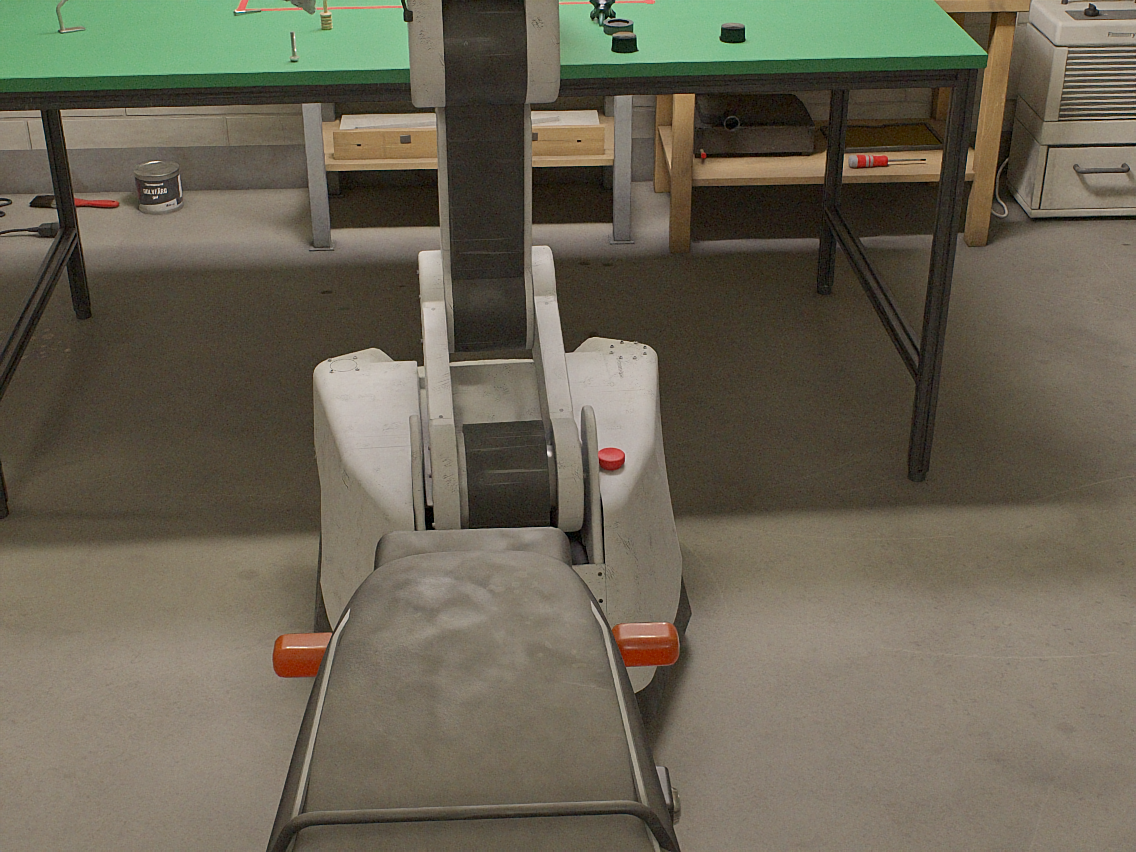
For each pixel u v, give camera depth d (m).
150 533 2.841
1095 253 3.890
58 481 2.993
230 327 3.551
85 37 2.677
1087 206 4.041
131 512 2.900
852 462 3.046
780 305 3.642
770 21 2.751
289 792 0.980
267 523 2.868
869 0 2.865
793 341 3.486
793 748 2.347
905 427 3.160
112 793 2.268
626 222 3.927
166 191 4.094
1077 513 2.890
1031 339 3.491
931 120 4.182
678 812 1.130
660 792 0.988
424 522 2.204
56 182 3.431
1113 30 3.825
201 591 2.689
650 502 2.343
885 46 2.622
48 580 2.717
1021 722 2.395
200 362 3.407
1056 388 3.298
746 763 2.319
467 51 2.141
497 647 1.060
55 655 2.540
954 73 2.608
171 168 4.113
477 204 2.329
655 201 4.187
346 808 0.960
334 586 2.379
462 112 2.233
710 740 2.362
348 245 3.943
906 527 2.852
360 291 3.712
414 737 0.995
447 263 2.398
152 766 2.316
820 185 4.282
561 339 2.356
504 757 0.983
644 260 3.861
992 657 2.530
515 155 2.285
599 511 2.225
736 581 2.710
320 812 0.933
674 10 2.812
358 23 2.746
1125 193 4.029
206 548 2.800
